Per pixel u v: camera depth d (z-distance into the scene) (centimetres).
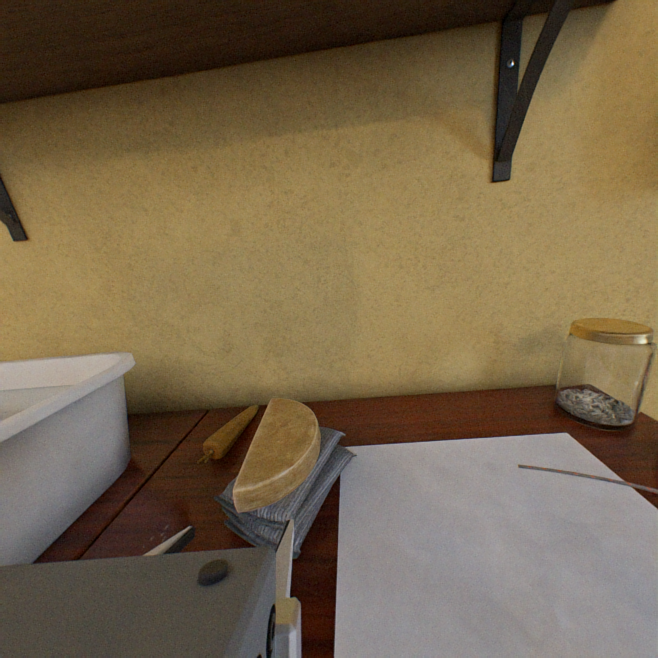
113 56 30.5
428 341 44.5
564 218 38.0
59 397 25.5
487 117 34.7
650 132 34.5
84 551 26.0
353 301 43.0
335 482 30.2
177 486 32.0
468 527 23.9
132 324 45.9
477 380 46.3
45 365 38.3
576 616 17.8
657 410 46.6
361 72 33.9
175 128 36.6
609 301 41.2
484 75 33.4
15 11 24.3
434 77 33.7
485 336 43.8
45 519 25.8
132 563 6.2
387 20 29.7
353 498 27.9
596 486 26.3
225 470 33.7
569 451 30.7
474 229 38.9
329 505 27.5
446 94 34.2
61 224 41.3
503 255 39.8
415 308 42.9
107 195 39.7
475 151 35.9
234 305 44.1
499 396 42.6
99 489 31.4
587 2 30.3
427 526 24.4
